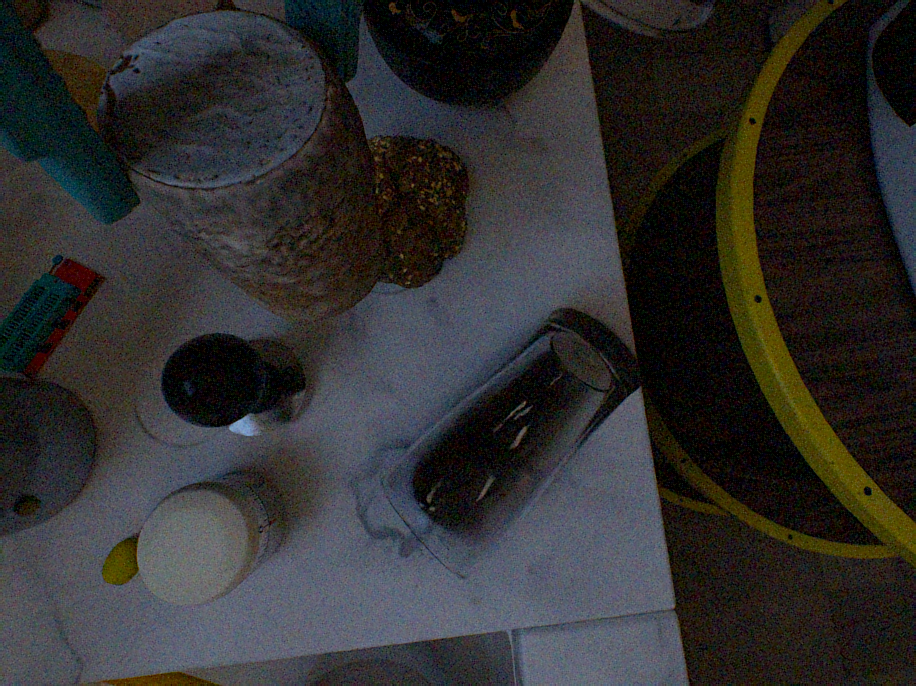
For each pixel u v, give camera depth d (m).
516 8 0.278
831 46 0.368
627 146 1.363
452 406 0.311
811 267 0.328
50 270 0.302
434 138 0.350
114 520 0.284
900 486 0.301
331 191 0.130
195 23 0.127
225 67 0.122
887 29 0.337
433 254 0.313
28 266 0.312
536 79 0.366
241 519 0.235
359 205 0.147
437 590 0.288
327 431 0.303
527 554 0.296
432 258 0.314
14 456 0.236
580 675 0.284
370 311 0.321
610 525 0.302
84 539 0.281
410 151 0.311
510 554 0.295
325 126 0.121
